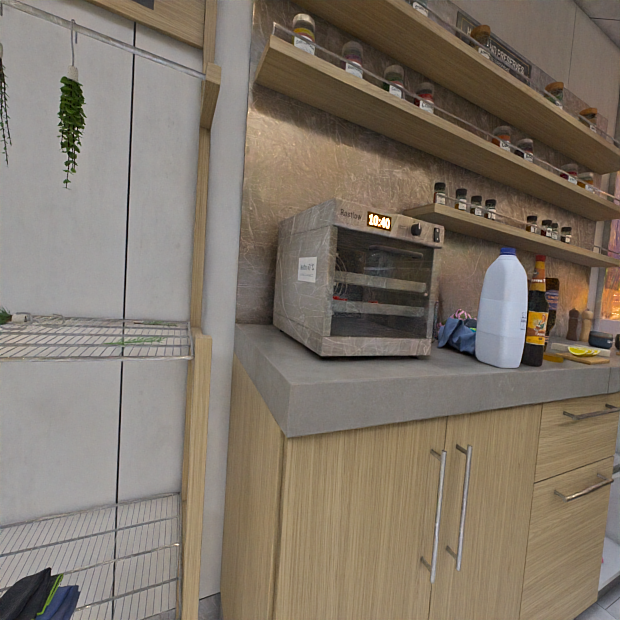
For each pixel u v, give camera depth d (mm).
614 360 1248
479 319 903
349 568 641
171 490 1015
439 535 763
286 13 1053
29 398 832
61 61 809
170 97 927
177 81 932
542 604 1030
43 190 812
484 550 855
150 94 904
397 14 1059
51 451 863
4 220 783
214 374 1049
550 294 1111
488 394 777
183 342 996
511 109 1504
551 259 1909
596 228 2157
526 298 852
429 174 1402
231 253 1043
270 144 1063
